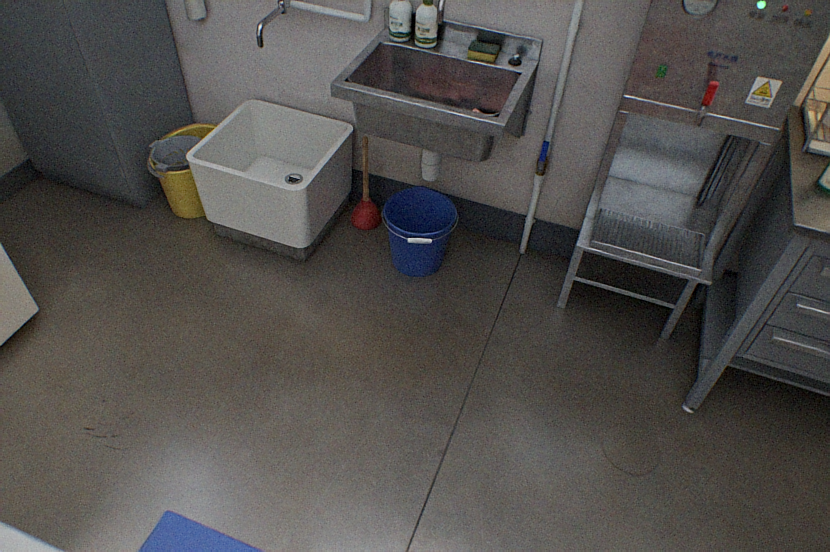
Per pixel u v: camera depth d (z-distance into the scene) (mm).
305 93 2564
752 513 1895
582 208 2447
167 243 2604
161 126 2694
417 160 2584
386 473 1938
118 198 2764
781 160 1964
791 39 1544
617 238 2004
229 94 2717
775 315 1754
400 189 2713
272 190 2280
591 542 1816
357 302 2419
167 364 2187
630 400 2158
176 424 2027
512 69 2052
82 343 2235
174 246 2593
